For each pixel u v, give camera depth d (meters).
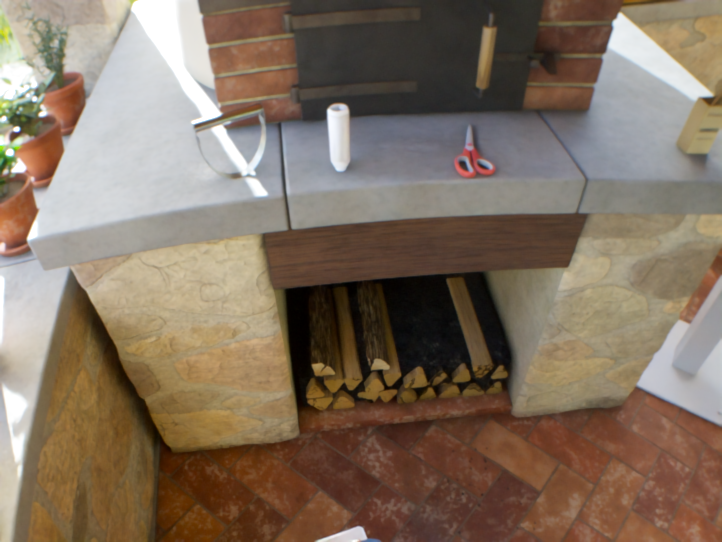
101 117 1.239
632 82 1.192
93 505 1.327
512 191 1.001
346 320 1.840
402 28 0.938
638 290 1.341
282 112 1.105
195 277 1.218
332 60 0.992
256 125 1.131
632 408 1.839
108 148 1.146
